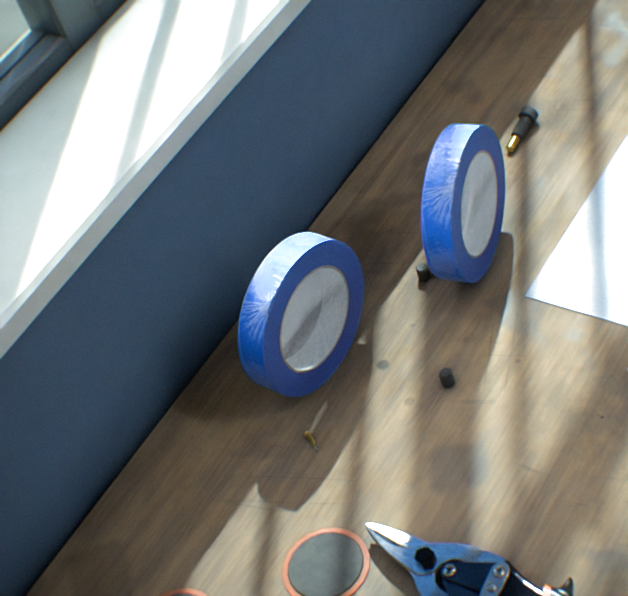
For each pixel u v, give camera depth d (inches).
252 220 45.08
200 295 43.85
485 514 37.37
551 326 41.09
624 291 41.18
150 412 43.28
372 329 42.90
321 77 46.17
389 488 38.79
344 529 38.21
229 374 43.23
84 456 41.23
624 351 39.75
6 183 38.57
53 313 38.61
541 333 41.01
